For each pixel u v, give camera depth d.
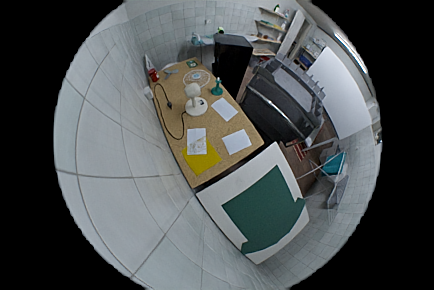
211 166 0.660
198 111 0.736
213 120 0.752
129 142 0.229
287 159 1.487
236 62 0.849
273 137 1.183
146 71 0.906
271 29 1.161
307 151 1.551
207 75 0.850
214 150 0.691
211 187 0.623
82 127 0.062
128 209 0.108
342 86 0.410
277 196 0.619
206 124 0.740
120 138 0.189
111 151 0.138
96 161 0.085
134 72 0.445
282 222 0.550
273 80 0.619
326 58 0.415
